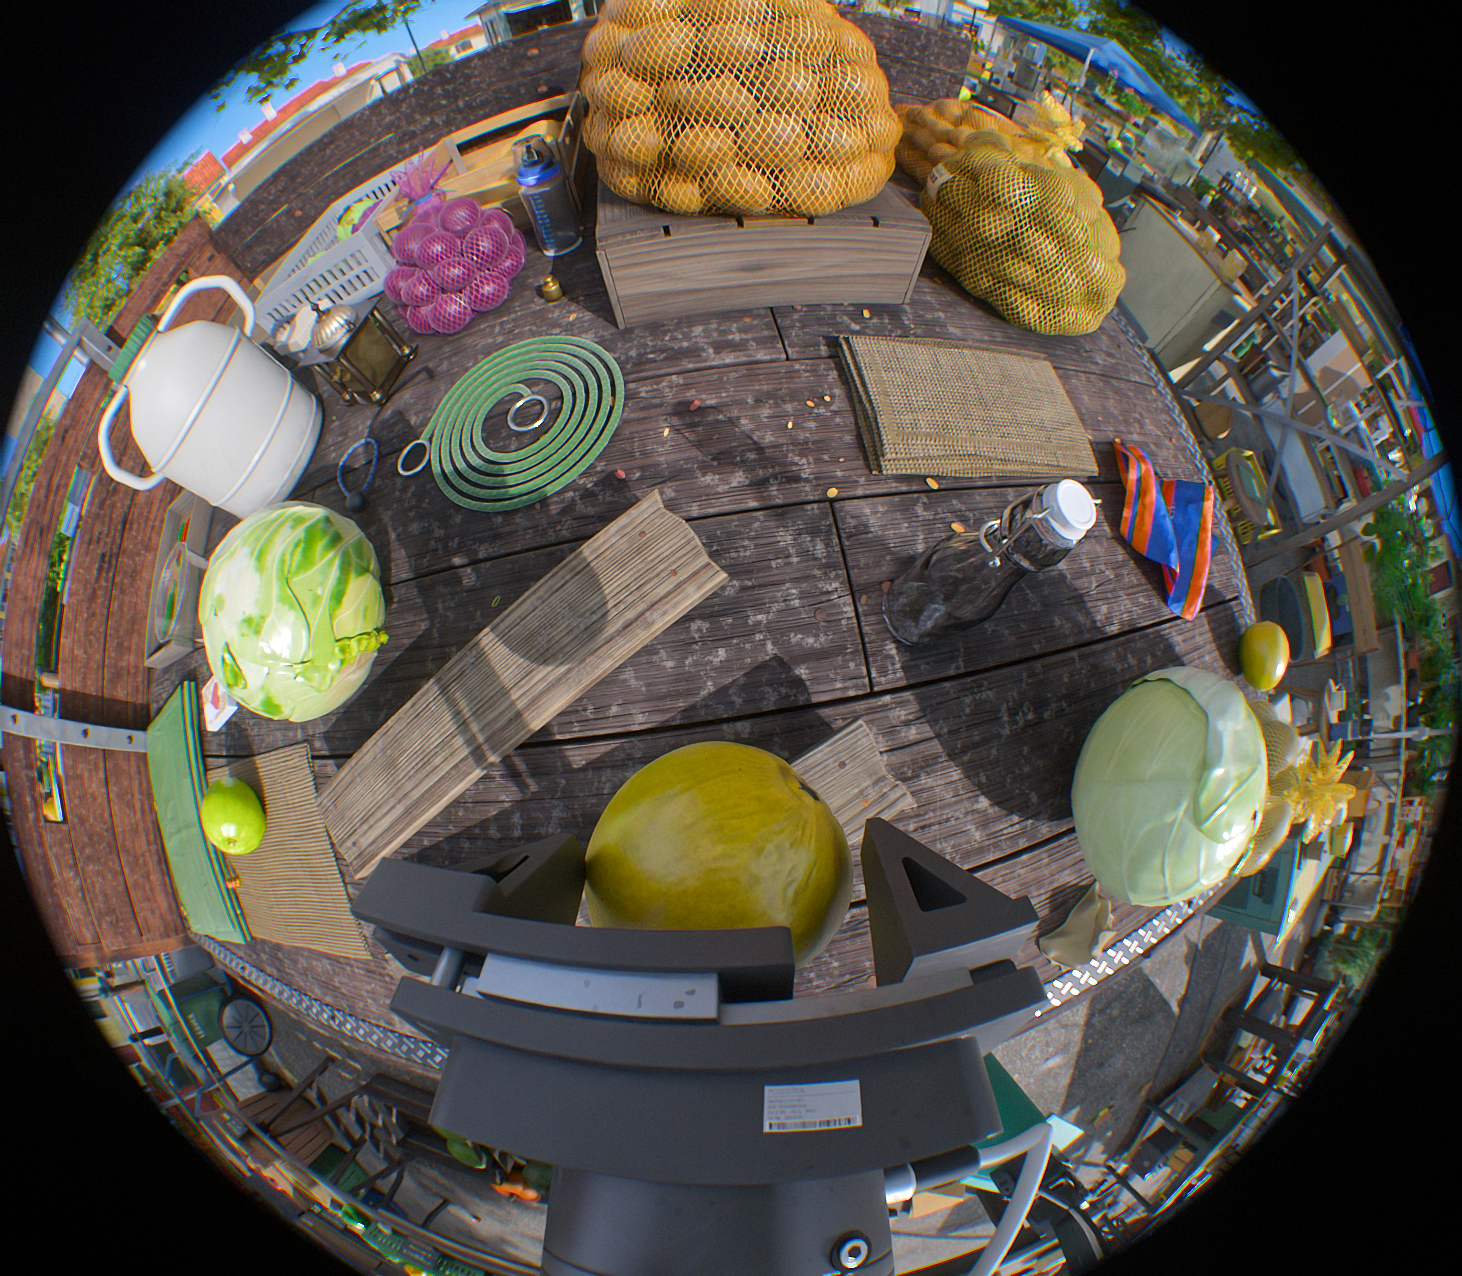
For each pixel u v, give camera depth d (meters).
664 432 0.391
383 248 0.422
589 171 0.534
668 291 0.381
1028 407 0.371
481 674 0.297
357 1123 0.560
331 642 0.243
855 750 0.280
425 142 0.432
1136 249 0.937
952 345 0.398
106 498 0.230
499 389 0.410
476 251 0.361
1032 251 0.295
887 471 0.364
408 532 0.385
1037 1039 0.862
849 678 0.343
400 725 0.290
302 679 0.225
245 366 0.256
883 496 0.385
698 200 0.286
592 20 0.258
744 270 0.367
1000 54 0.485
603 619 0.302
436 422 0.406
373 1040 0.267
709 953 0.058
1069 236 0.256
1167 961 0.854
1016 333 0.418
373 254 0.406
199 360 0.187
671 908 0.094
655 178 0.287
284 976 0.277
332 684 0.251
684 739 0.339
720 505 0.376
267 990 0.266
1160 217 0.691
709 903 0.093
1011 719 0.331
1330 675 0.992
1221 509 0.365
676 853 0.100
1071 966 0.251
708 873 0.096
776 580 0.360
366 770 0.283
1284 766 0.168
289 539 0.220
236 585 0.188
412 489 0.395
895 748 0.332
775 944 0.059
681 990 0.054
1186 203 0.995
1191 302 0.808
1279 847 0.558
